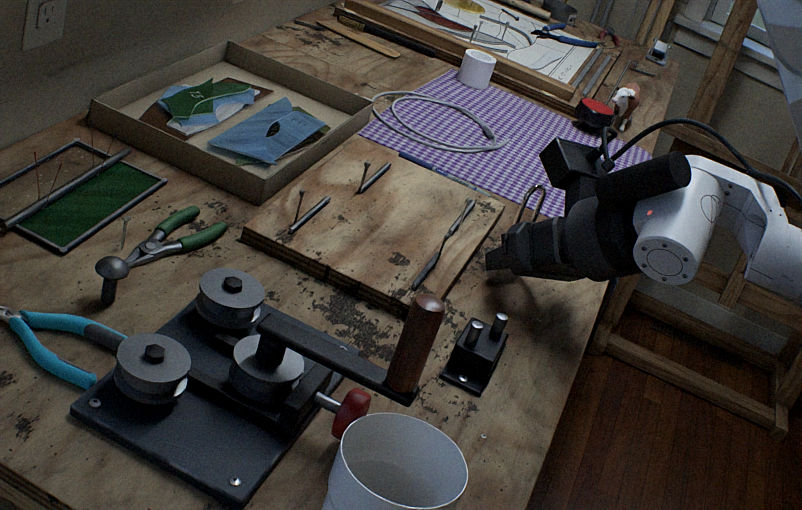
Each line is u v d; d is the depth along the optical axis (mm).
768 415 2660
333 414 824
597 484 2249
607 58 1997
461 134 1444
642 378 2709
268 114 1266
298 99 1370
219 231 995
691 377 2714
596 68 1926
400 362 723
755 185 887
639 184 884
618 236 921
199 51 1399
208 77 1345
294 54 1530
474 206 1206
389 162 1241
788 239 850
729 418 2663
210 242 994
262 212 1039
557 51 1941
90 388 741
